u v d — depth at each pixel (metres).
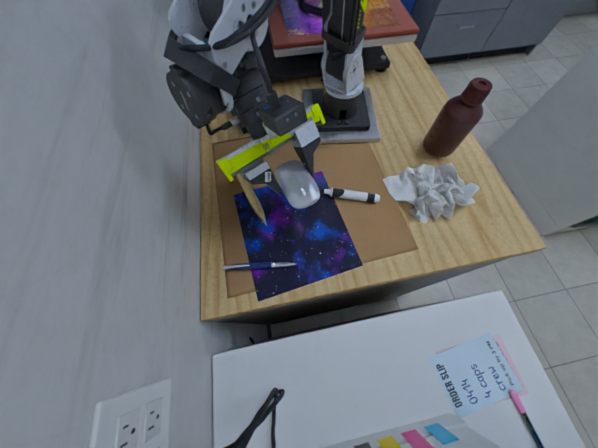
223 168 0.335
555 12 1.784
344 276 0.458
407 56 0.758
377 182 0.551
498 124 1.741
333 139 0.586
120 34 0.342
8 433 0.147
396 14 0.618
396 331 0.464
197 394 0.372
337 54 0.448
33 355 0.166
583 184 1.142
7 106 0.178
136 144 0.330
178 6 0.247
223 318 0.459
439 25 1.692
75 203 0.219
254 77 0.305
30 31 0.208
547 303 1.211
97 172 0.252
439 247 0.486
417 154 0.589
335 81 0.544
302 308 0.633
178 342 0.345
